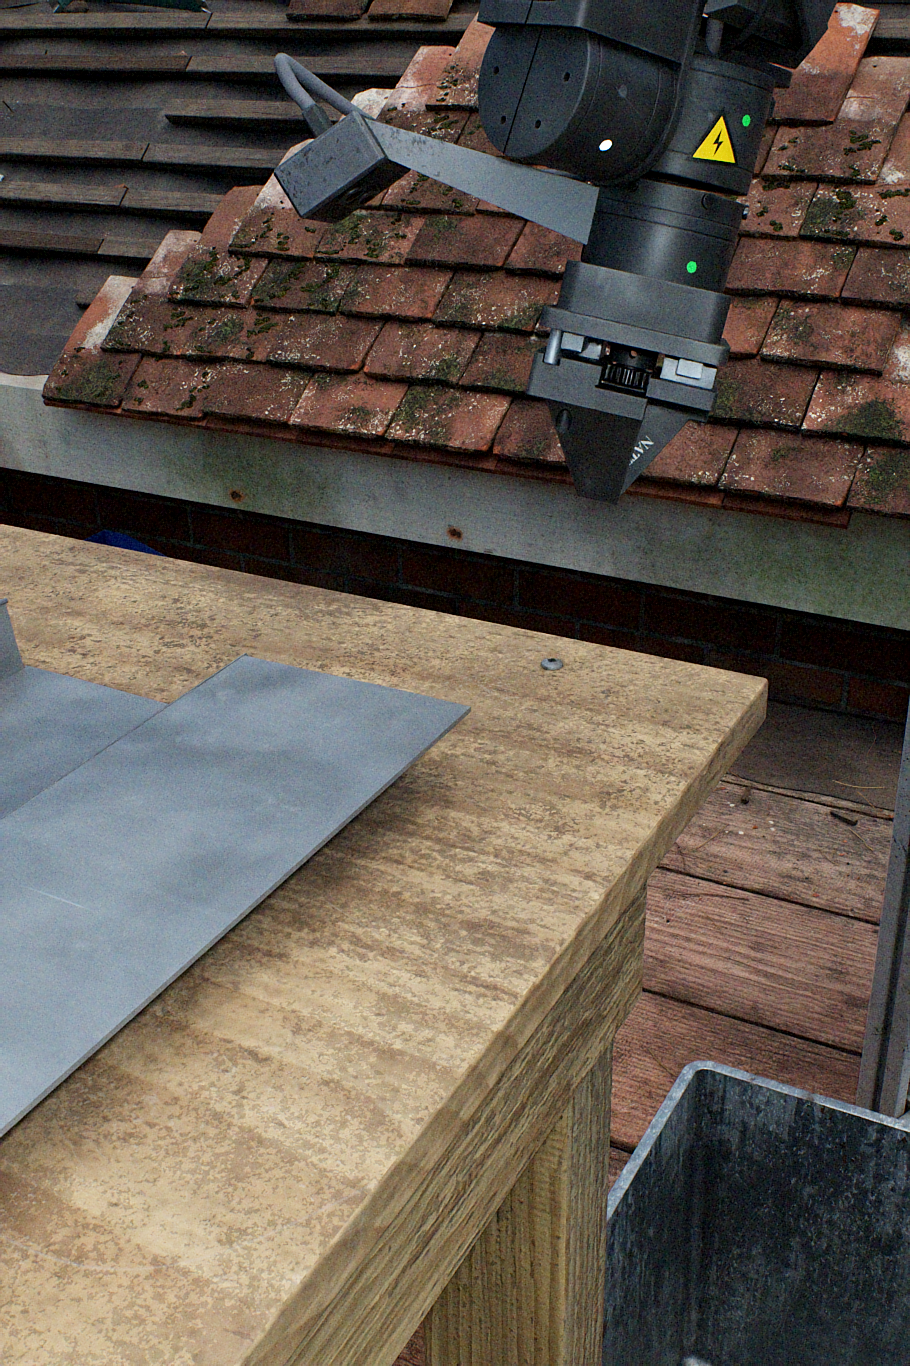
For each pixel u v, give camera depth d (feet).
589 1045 1.781
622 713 1.730
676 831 1.585
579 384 1.856
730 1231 3.772
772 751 6.927
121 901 1.256
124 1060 1.220
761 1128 3.600
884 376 6.410
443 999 1.281
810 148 6.967
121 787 1.421
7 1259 1.037
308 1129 1.146
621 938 1.807
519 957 1.331
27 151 9.155
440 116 7.869
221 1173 1.107
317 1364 1.291
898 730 7.077
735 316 6.751
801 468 6.350
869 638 7.453
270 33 8.868
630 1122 4.831
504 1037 1.262
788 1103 3.533
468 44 8.044
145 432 8.138
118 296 8.313
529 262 7.239
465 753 1.655
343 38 8.768
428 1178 1.427
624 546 7.032
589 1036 1.774
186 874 1.291
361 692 1.585
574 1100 1.890
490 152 7.616
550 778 1.604
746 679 1.799
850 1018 5.259
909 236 6.594
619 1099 4.927
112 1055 1.225
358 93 8.484
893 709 7.545
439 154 1.936
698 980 5.468
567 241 7.234
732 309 6.777
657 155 1.774
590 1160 2.004
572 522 7.111
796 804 6.524
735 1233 3.767
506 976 1.307
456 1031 1.244
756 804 6.532
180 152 8.678
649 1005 5.349
